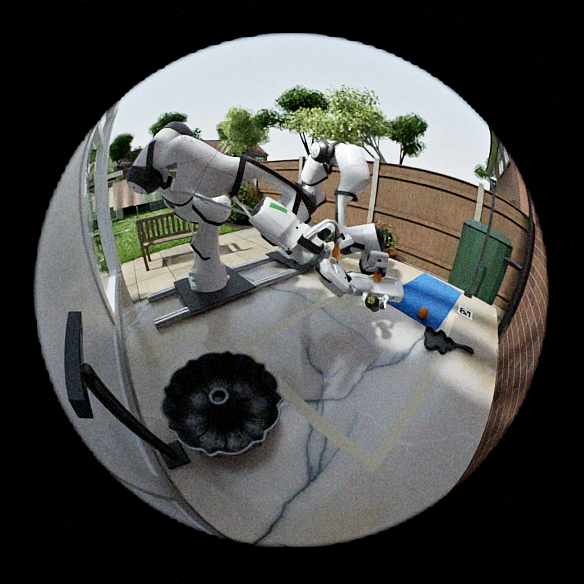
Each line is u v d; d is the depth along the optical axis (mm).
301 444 371
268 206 434
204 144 349
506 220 1623
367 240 660
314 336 677
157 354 556
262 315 764
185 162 335
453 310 816
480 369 494
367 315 782
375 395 478
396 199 2988
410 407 432
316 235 457
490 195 1715
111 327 715
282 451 355
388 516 171
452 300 887
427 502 157
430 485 214
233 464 317
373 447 352
